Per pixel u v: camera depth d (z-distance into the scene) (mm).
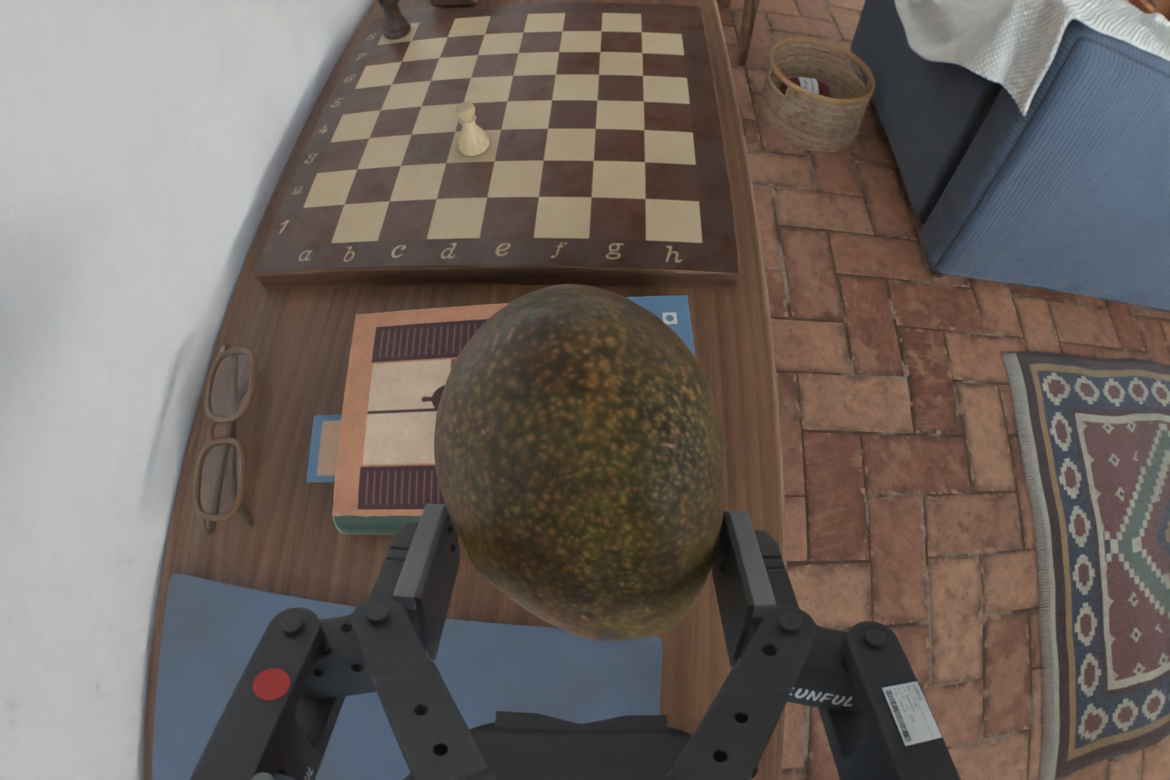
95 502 292
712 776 82
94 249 281
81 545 276
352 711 310
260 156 460
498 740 95
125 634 306
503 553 128
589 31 523
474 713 310
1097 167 847
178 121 341
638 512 122
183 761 291
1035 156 880
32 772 196
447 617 338
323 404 396
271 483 374
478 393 125
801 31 1809
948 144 1126
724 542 151
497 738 95
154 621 339
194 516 365
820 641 119
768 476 365
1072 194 933
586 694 314
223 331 426
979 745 919
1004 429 1193
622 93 479
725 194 428
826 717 117
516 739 95
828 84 1602
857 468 1179
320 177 456
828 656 115
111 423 309
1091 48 632
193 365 399
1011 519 1108
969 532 1106
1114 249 1048
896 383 1252
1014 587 1047
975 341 1288
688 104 471
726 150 477
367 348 375
